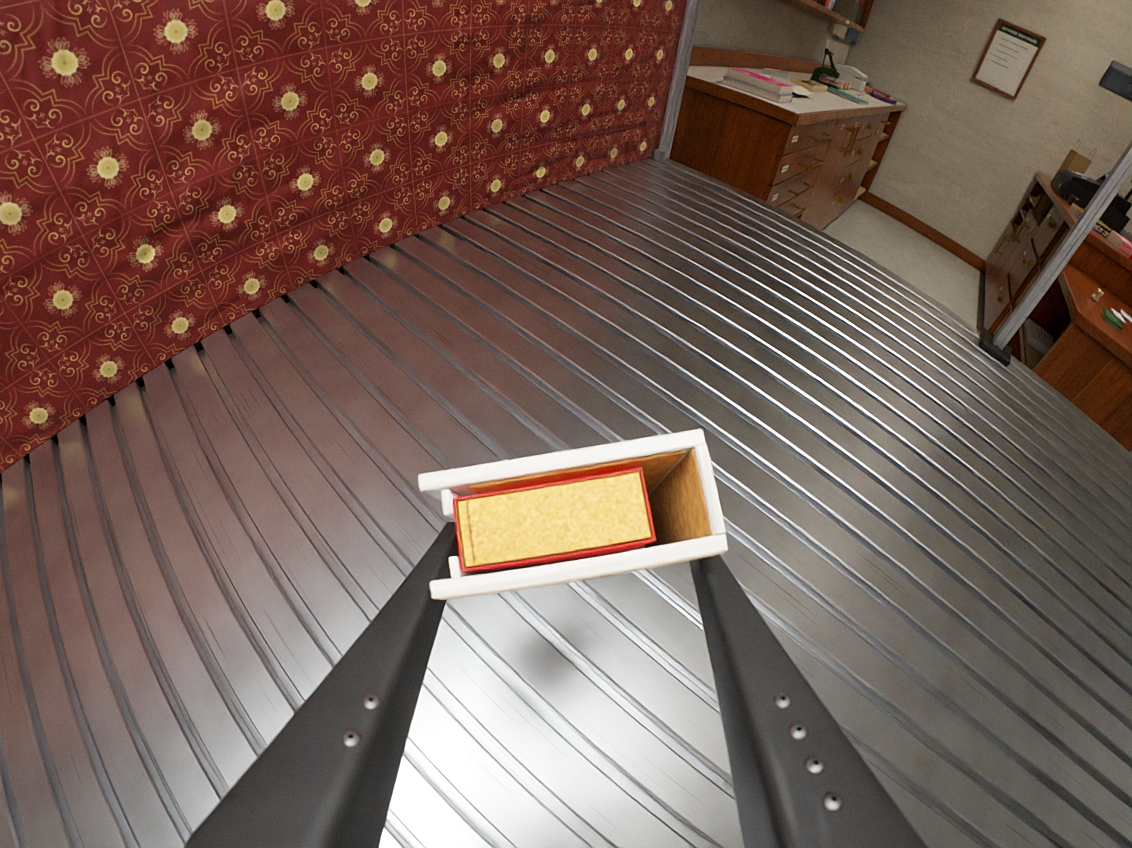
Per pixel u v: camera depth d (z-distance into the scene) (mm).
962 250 2973
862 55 2634
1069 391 1164
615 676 289
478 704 270
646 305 536
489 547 96
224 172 359
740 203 773
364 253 555
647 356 480
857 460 424
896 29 2348
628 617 315
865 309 603
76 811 173
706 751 261
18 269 250
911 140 2788
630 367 469
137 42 229
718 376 473
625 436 413
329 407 417
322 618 290
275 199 421
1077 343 1078
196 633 276
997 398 524
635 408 436
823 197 2095
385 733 67
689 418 433
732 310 550
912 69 2457
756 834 54
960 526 384
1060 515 405
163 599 274
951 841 213
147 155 292
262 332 456
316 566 312
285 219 444
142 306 367
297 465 361
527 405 424
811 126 1379
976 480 424
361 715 66
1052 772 234
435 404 415
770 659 77
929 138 2682
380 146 474
